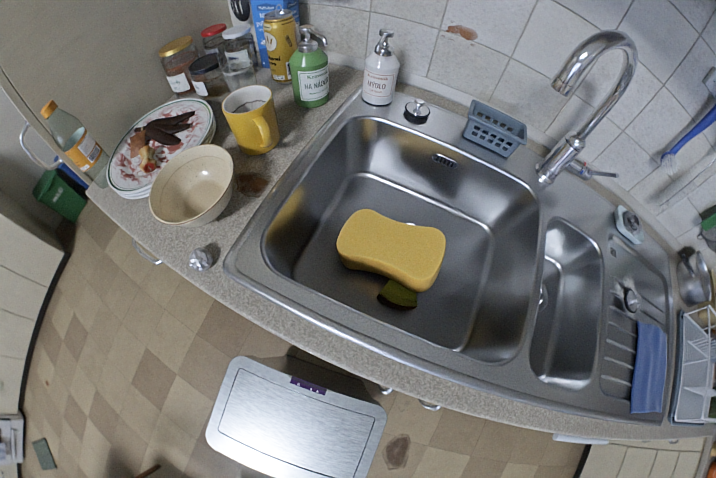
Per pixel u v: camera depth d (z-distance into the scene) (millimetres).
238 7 409
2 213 465
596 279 375
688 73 139
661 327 329
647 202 416
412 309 489
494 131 408
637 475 400
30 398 580
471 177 482
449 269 529
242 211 359
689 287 333
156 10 288
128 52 297
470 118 405
